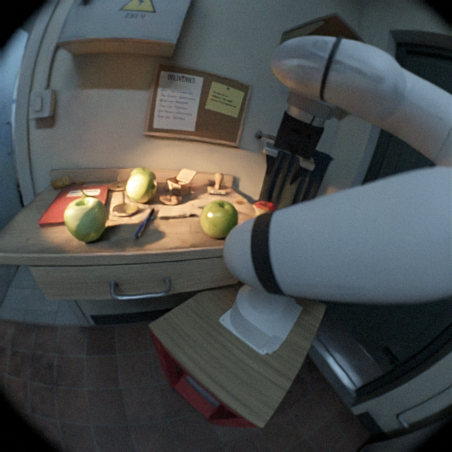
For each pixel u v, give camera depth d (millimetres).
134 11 195
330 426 503
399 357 546
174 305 999
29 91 213
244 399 222
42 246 201
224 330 350
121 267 274
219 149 638
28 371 315
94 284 264
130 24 216
